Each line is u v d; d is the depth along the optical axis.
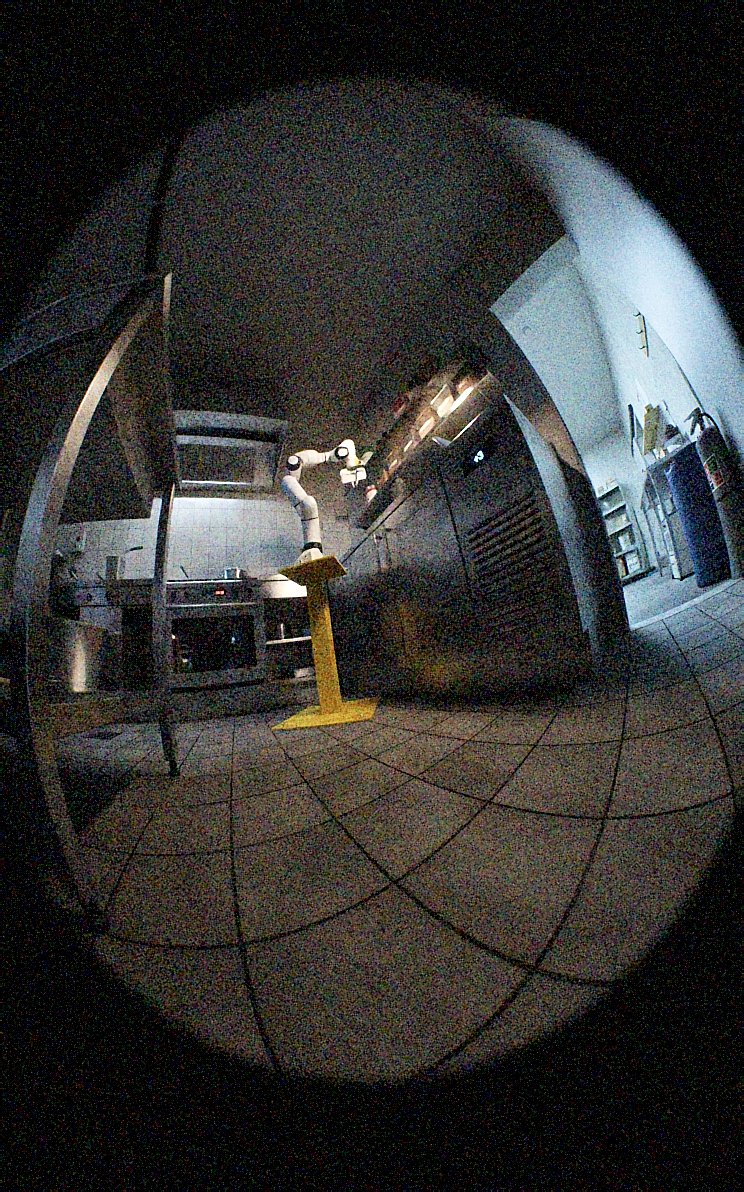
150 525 1.976
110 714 0.230
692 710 0.145
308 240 1.103
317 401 2.711
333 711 1.259
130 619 1.390
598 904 0.060
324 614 1.366
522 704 0.677
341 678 2.075
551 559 0.643
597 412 3.012
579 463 0.970
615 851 0.097
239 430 2.360
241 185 0.498
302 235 1.052
